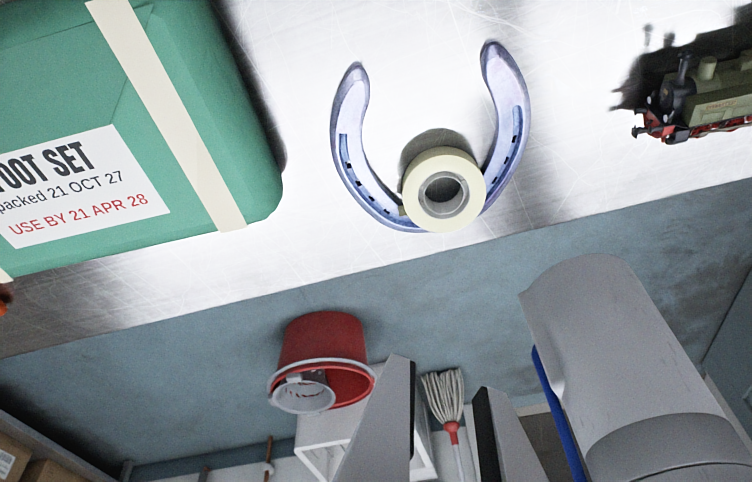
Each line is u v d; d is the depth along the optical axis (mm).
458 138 314
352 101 285
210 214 292
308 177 331
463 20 264
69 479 2270
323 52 273
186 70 234
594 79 289
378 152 319
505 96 286
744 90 261
